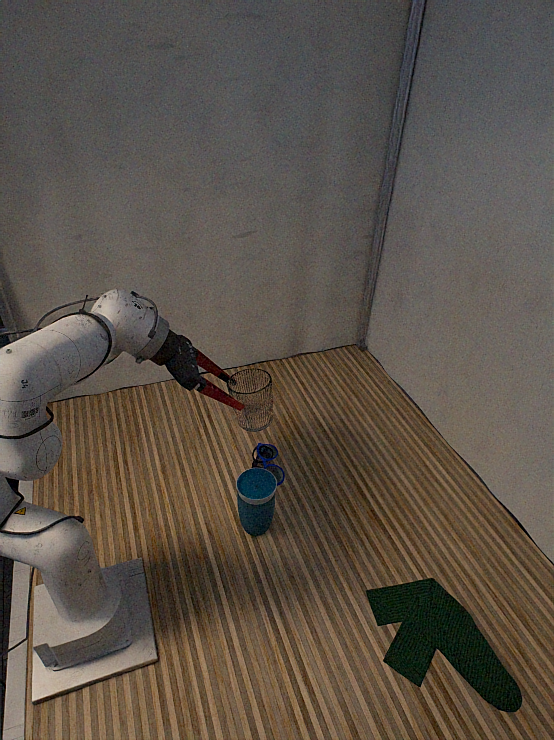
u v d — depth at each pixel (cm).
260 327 142.7
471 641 85.9
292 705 78.0
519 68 85.8
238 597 91.7
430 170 112.8
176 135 104.5
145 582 92.8
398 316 136.6
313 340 152.9
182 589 92.6
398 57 111.0
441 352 122.0
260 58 101.3
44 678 78.7
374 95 114.1
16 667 81.4
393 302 138.6
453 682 81.4
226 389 139.6
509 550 101.4
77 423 126.8
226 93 103.1
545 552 100.6
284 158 115.5
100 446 120.7
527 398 98.1
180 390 138.6
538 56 81.8
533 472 100.4
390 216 131.1
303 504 108.9
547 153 83.1
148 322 73.8
